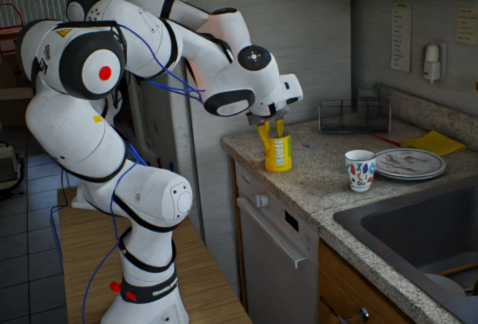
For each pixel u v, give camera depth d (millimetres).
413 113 1768
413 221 1269
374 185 1365
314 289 1402
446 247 1337
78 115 860
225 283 1334
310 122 1895
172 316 1137
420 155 1478
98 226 1677
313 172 1474
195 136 1882
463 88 1545
